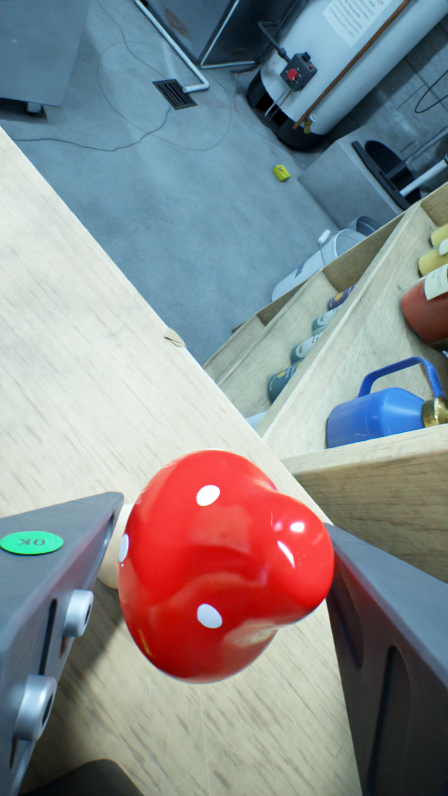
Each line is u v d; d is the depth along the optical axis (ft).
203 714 0.433
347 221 6.648
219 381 2.278
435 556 0.716
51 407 0.486
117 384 0.545
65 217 0.618
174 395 0.585
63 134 4.377
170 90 5.924
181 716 0.422
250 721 0.454
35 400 0.480
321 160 6.397
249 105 7.037
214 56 6.753
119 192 4.447
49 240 0.586
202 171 5.440
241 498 0.273
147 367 0.581
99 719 0.387
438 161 7.267
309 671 0.515
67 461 0.469
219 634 0.250
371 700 0.194
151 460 0.524
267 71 6.495
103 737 0.382
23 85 3.736
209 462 0.323
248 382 2.419
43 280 0.553
